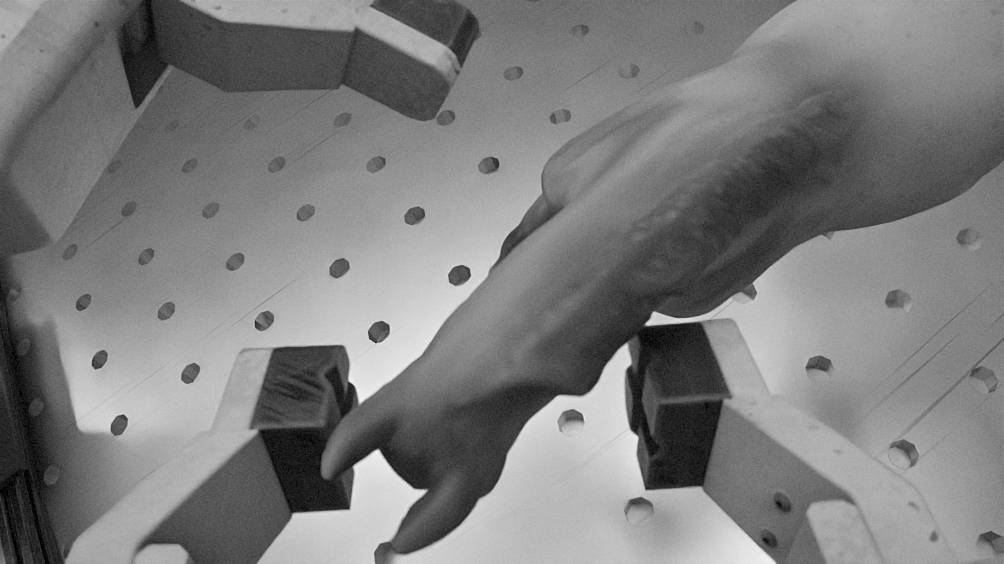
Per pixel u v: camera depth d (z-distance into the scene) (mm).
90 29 87
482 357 79
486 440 81
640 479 299
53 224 101
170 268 421
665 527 287
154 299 412
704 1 427
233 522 83
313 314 379
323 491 92
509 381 77
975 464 268
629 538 288
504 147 405
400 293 373
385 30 111
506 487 310
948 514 262
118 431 380
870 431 285
